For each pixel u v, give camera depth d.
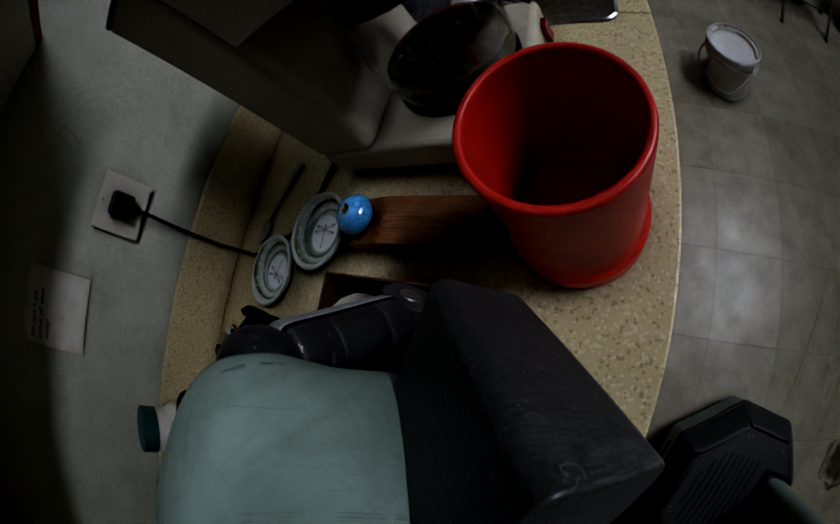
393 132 0.300
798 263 0.558
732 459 0.430
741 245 0.723
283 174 0.496
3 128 0.132
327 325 0.067
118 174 0.323
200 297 0.459
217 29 0.152
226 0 0.126
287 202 0.464
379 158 0.327
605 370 0.198
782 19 0.517
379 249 0.326
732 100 0.776
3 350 0.157
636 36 0.232
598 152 0.210
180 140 0.408
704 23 0.858
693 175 0.868
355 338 0.070
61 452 0.218
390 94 0.316
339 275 0.254
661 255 0.194
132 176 0.351
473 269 0.275
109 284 0.336
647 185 0.120
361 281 0.268
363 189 0.376
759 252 0.674
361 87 0.280
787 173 0.614
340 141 0.305
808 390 0.425
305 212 0.396
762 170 0.691
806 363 0.462
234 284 0.502
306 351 0.059
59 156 0.237
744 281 0.696
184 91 0.392
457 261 0.286
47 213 0.235
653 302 0.190
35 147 0.196
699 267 0.808
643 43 0.226
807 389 0.430
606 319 0.207
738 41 0.605
